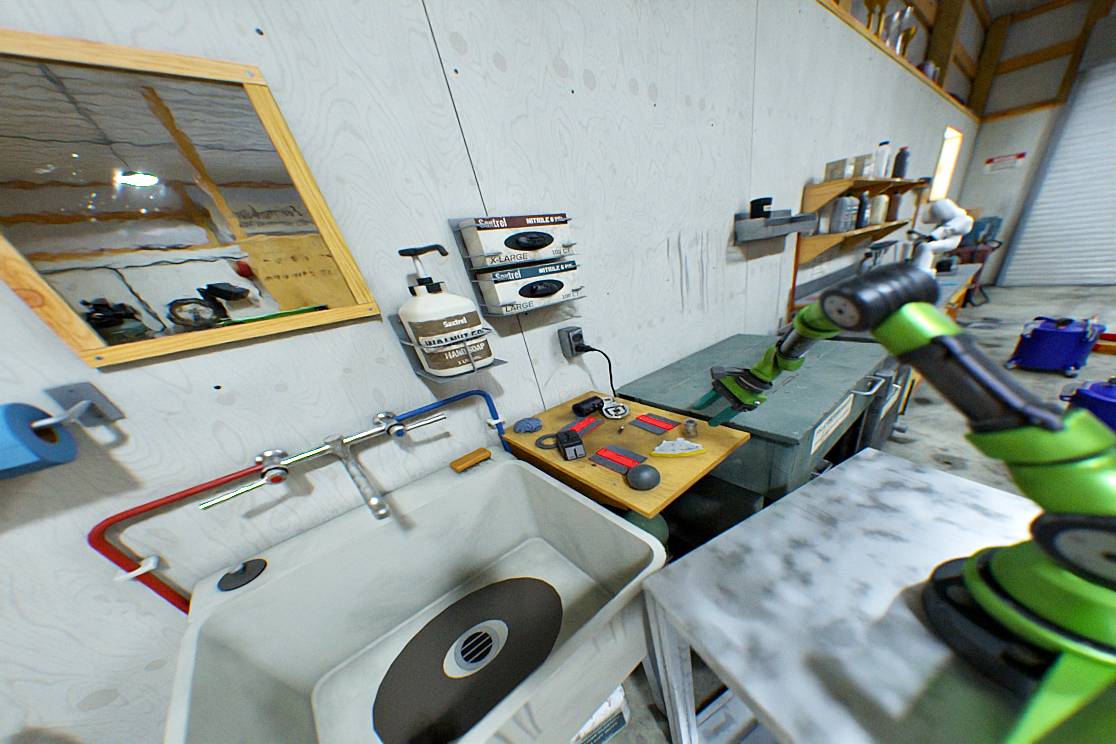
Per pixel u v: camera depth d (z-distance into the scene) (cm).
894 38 240.3
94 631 57.6
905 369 153.5
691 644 44.4
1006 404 30.4
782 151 153.4
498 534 90.2
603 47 86.9
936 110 289.2
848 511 56.4
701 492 120.7
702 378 113.0
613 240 105.8
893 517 54.2
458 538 83.1
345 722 62.1
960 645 36.3
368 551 70.8
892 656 37.4
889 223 218.4
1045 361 231.1
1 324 44.8
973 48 378.0
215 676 50.9
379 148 64.3
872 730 32.3
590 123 90.3
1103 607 28.0
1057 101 384.3
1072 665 29.3
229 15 49.6
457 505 81.3
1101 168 381.4
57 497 51.4
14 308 45.1
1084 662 29.3
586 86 86.8
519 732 43.6
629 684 99.6
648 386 112.4
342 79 58.7
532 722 45.0
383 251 69.0
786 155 156.4
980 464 163.5
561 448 78.5
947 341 32.0
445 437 88.2
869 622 40.8
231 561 66.9
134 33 45.2
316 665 68.7
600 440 85.7
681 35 101.3
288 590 63.3
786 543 52.3
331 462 73.2
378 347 73.0
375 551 71.6
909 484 60.2
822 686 35.8
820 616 42.1
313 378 67.3
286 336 63.1
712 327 155.8
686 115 111.1
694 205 125.4
